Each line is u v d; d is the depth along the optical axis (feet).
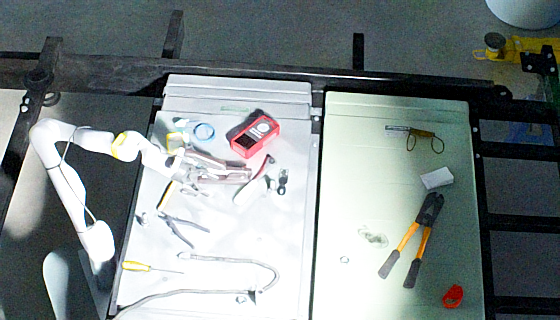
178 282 10.200
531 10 15.649
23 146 11.242
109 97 14.746
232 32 15.847
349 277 10.299
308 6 16.362
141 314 9.935
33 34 15.780
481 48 15.730
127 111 14.542
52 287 11.145
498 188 13.613
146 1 16.397
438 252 10.533
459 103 12.164
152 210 10.875
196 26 15.941
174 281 10.208
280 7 16.327
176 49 13.163
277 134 11.669
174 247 10.521
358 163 11.434
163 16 16.116
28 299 12.144
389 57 15.500
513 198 13.487
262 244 10.566
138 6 16.300
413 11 16.349
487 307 10.305
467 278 10.287
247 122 11.847
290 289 10.157
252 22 16.034
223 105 12.078
